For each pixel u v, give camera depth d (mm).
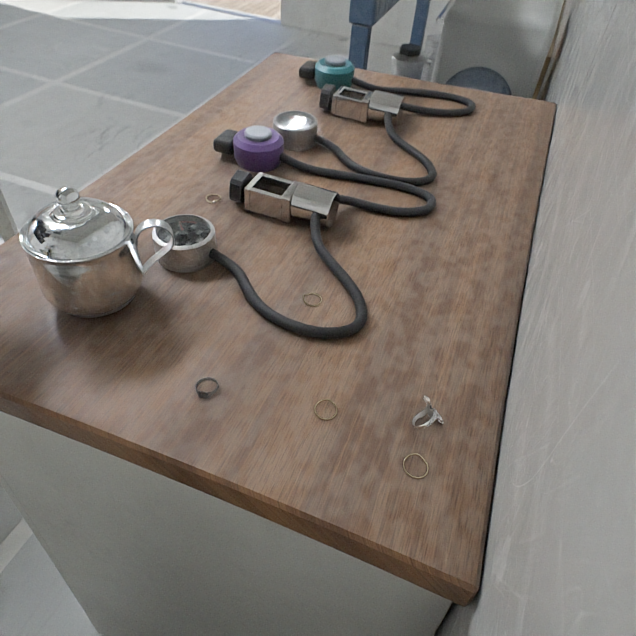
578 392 257
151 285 531
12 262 545
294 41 3737
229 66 3339
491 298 543
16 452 560
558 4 1437
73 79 3038
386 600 448
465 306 532
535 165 753
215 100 861
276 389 444
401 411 434
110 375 446
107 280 455
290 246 591
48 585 1136
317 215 593
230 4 4261
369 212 649
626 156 315
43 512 661
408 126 829
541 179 727
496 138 810
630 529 164
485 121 853
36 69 3098
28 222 464
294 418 424
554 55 1685
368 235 614
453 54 1417
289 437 411
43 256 433
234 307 514
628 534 165
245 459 395
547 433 291
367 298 534
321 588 486
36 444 526
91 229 438
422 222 638
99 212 452
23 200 2155
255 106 854
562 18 2064
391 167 733
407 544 357
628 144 320
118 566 691
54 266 434
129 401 428
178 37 3651
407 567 354
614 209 301
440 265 579
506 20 1336
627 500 172
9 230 1283
